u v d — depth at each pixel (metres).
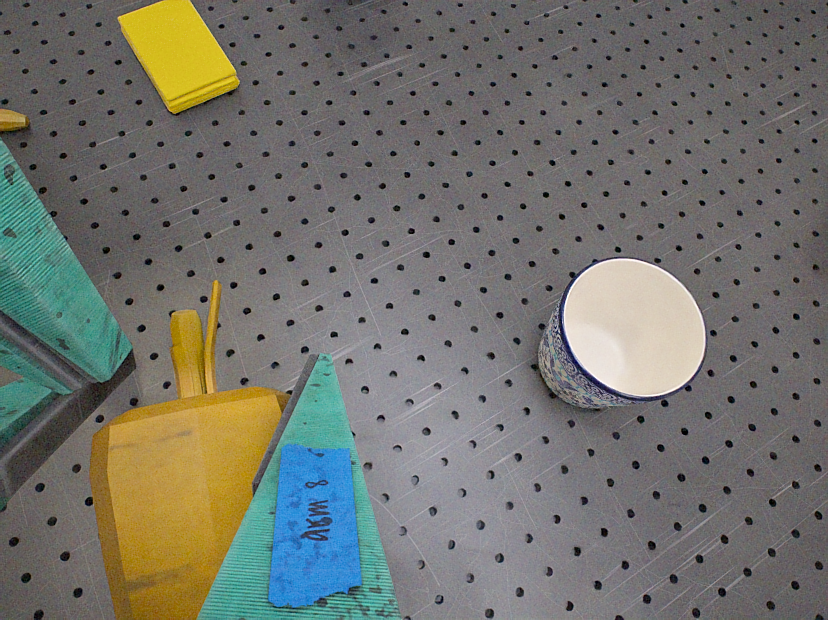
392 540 0.390
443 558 0.389
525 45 0.560
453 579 0.385
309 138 0.501
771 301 0.482
